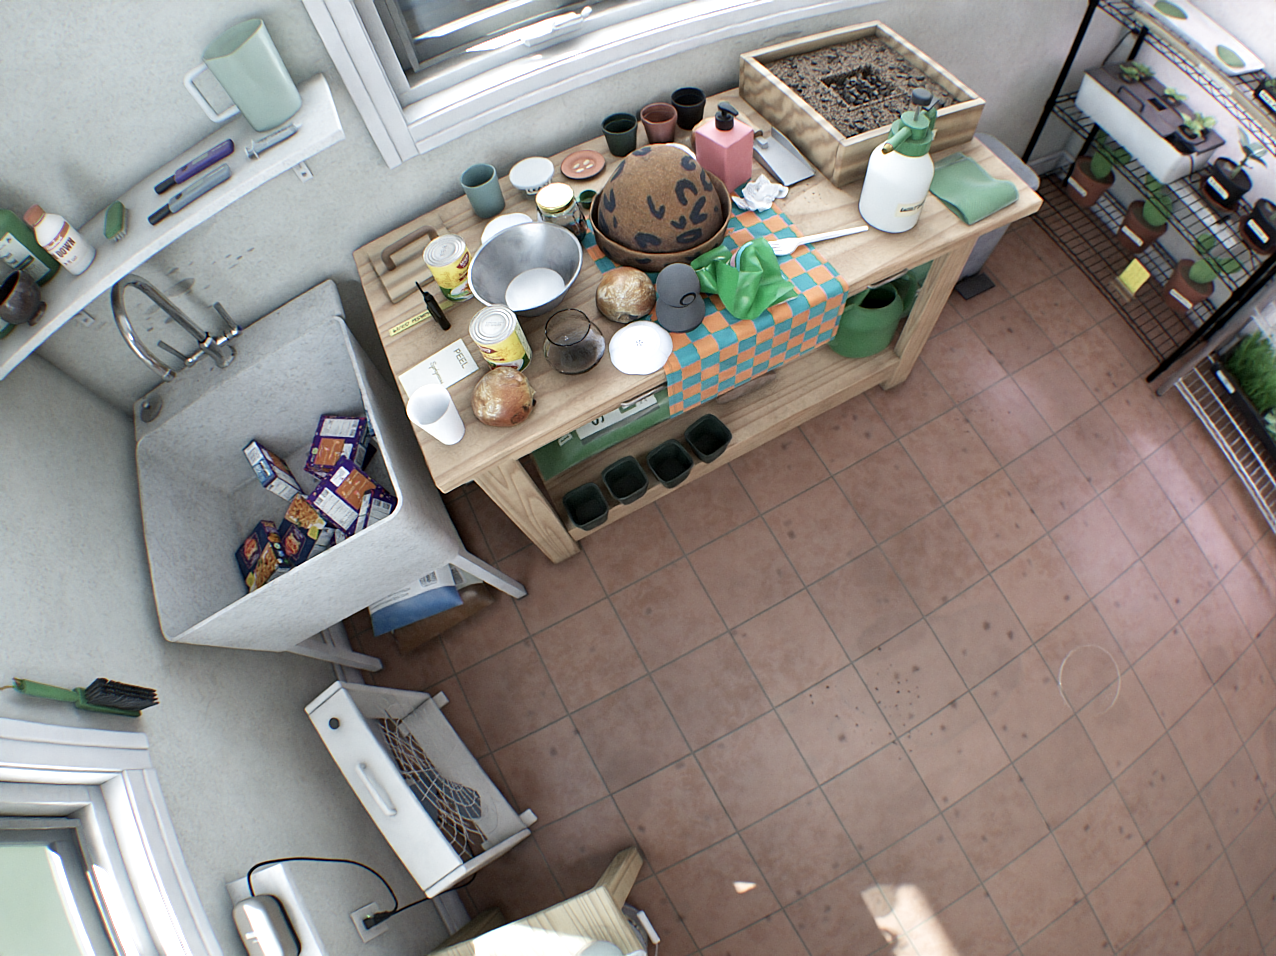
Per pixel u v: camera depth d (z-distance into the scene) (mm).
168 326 1083
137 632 947
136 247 740
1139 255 2123
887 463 1897
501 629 1795
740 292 1022
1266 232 1372
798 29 1226
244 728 1128
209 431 1215
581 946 961
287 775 1181
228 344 1176
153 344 1092
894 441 1921
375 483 1287
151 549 1026
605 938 964
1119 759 1524
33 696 635
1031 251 2161
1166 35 1181
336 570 1067
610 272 1042
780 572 1803
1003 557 1768
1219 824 1399
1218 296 1859
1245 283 1372
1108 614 1678
